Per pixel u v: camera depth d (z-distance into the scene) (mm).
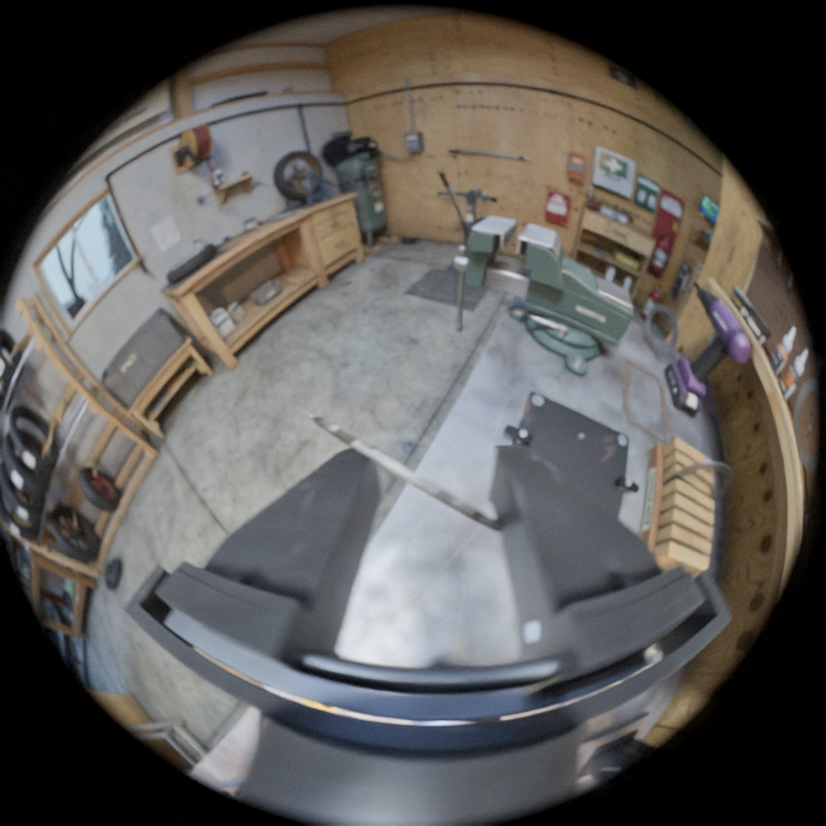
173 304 1473
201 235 1419
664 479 238
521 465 84
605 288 322
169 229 1108
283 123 1175
